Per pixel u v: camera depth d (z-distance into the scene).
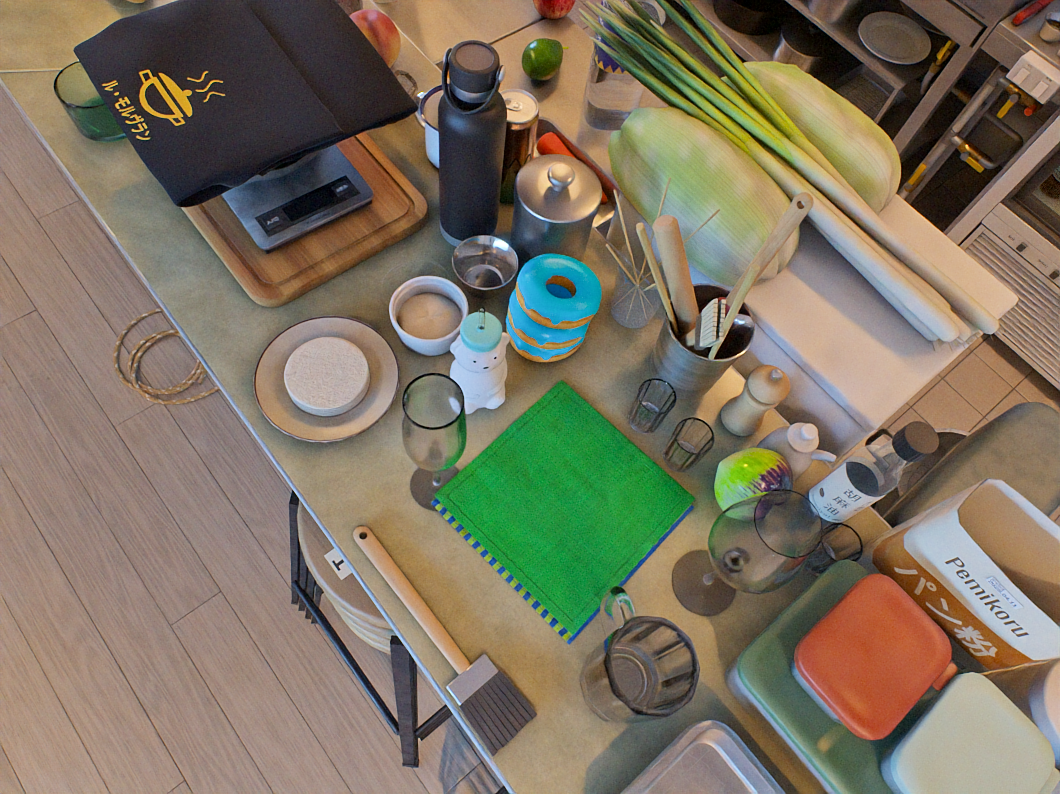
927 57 2.176
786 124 0.947
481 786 1.596
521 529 0.817
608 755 0.731
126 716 1.582
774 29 2.472
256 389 0.840
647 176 0.934
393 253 0.958
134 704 1.593
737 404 0.869
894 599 0.674
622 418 0.891
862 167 0.944
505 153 0.925
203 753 1.569
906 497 1.039
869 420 0.864
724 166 0.900
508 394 0.889
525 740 0.729
